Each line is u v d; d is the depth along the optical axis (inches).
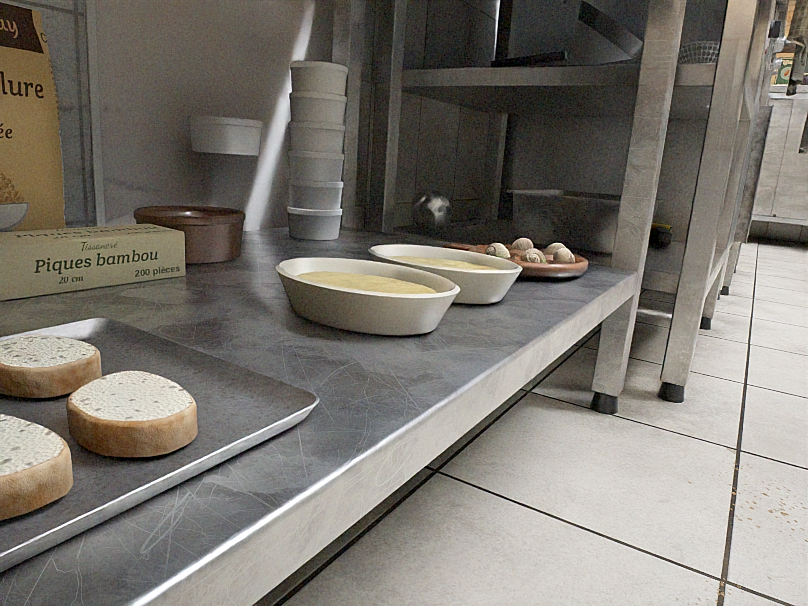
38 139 20.40
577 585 18.78
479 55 59.18
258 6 34.08
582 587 18.70
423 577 18.75
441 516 22.11
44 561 6.64
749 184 63.26
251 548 7.56
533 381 36.79
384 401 11.87
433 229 45.64
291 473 8.96
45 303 17.10
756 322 56.22
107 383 9.95
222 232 24.46
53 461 7.46
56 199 21.52
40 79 20.33
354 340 15.65
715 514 23.23
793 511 23.69
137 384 9.99
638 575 19.40
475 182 64.00
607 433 30.07
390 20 40.93
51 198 21.29
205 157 33.01
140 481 8.34
